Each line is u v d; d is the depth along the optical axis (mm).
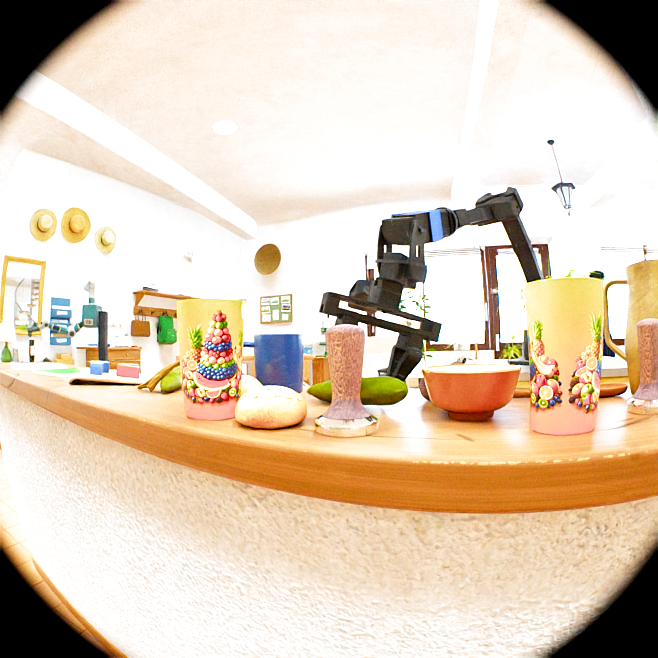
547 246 4197
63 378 641
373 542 285
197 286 5188
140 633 476
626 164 2439
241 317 377
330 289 5116
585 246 3662
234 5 1375
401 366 419
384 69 2115
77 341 3247
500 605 228
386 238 439
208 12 1394
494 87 1802
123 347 3592
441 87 2268
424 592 261
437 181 4140
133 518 434
